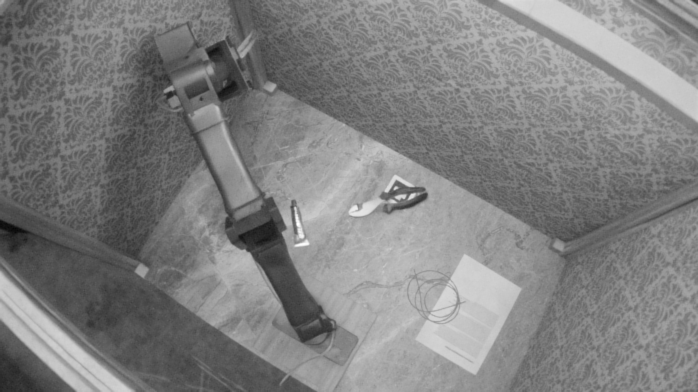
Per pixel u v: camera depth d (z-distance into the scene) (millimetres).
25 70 500
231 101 1114
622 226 788
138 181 903
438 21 654
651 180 668
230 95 787
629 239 788
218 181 642
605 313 735
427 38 703
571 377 724
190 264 1045
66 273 1747
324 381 952
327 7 768
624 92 554
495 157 904
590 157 722
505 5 350
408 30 710
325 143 1148
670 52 452
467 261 1059
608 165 709
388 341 998
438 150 1015
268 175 1119
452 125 891
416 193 1111
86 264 1763
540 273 1051
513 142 821
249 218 655
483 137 865
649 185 682
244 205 647
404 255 1062
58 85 571
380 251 1064
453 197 1109
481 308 1024
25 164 578
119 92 710
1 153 524
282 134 1154
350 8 738
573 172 789
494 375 974
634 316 635
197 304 1015
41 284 1726
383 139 1121
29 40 482
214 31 879
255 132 1155
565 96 636
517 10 347
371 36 778
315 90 1084
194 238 1065
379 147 1147
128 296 1728
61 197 692
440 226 1085
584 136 686
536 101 685
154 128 863
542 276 1049
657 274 629
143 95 776
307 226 1080
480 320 1015
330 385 949
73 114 631
